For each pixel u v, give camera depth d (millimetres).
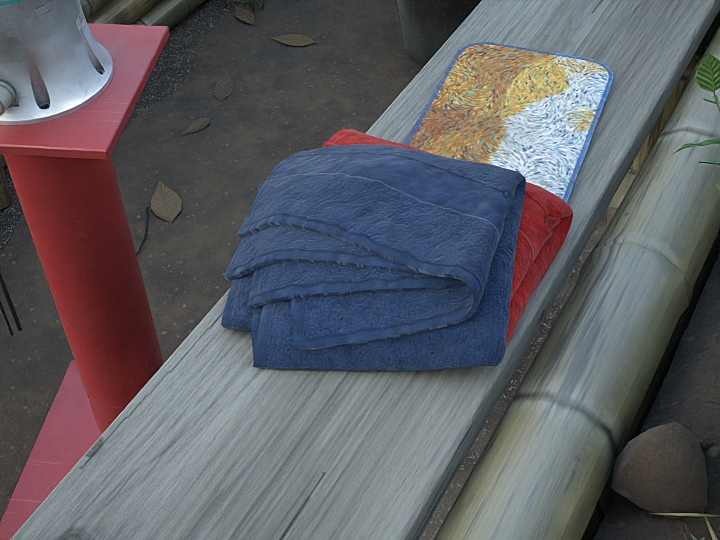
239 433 629
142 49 1113
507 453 618
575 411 635
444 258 647
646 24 939
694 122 838
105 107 1038
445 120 842
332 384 653
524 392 661
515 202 694
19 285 1860
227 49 2395
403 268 659
